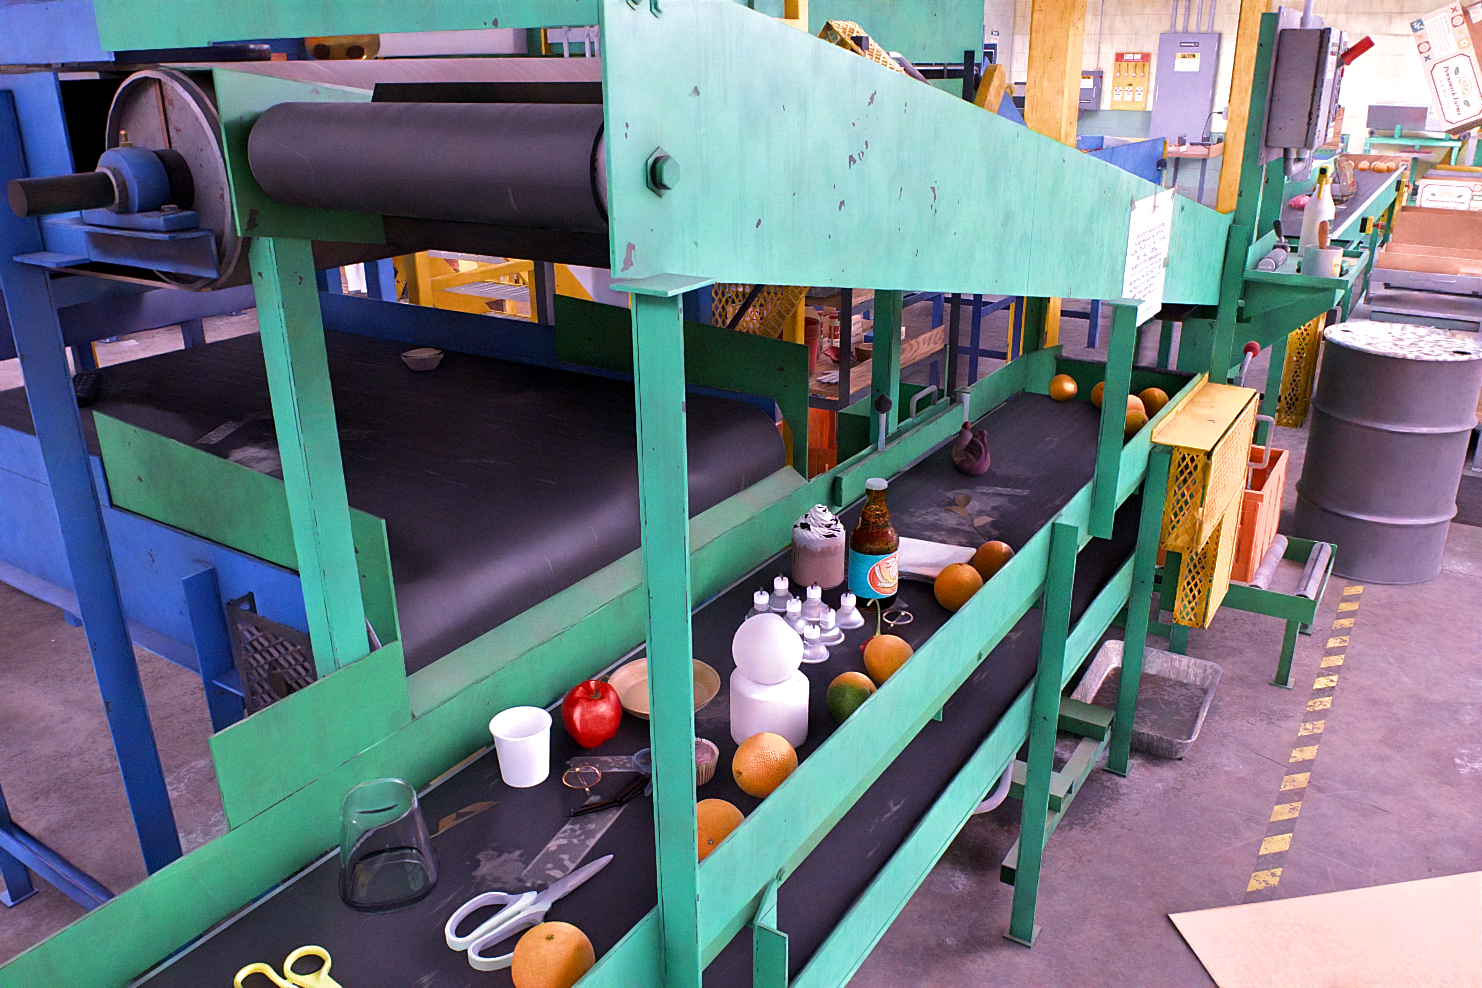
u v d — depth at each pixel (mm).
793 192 935
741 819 1159
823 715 1435
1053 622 1841
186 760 2641
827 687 1499
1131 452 2175
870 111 1021
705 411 1930
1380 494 3396
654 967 989
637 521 1642
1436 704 2829
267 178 950
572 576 1533
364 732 1213
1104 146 7036
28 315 1177
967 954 2055
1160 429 2343
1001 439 2468
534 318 3247
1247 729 2737
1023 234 1425
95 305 2406
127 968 1018
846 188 1011
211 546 1386
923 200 1153
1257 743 2680
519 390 2062
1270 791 2502
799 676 1353
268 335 1060
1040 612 2193
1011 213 1375
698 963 968
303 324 1058
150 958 1037
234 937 1068
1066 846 2337
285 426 1090
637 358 793
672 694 879
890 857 1529
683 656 860
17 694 2918
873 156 1043
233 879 1102
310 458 1094
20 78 1104
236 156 960
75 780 2563
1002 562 1756
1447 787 2502
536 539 1492
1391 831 2362
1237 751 2650
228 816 1083
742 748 1259
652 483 822
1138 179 1843
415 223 1042
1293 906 2148
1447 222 4930
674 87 776
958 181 1220
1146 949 2058
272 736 1110
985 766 1749
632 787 1283
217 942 1062
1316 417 3549
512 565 1446
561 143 769
